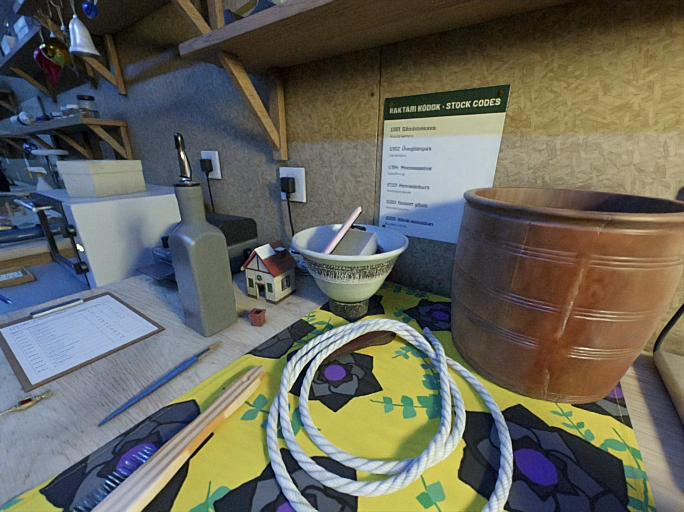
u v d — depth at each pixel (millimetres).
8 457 274
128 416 317
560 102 404
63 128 1303
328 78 599
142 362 399
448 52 463
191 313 453
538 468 265
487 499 241
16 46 1193
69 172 757
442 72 476
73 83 1385
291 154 718
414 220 578
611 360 294
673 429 304
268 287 546
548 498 242
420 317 508
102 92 1232
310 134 667
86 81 1232
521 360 322
